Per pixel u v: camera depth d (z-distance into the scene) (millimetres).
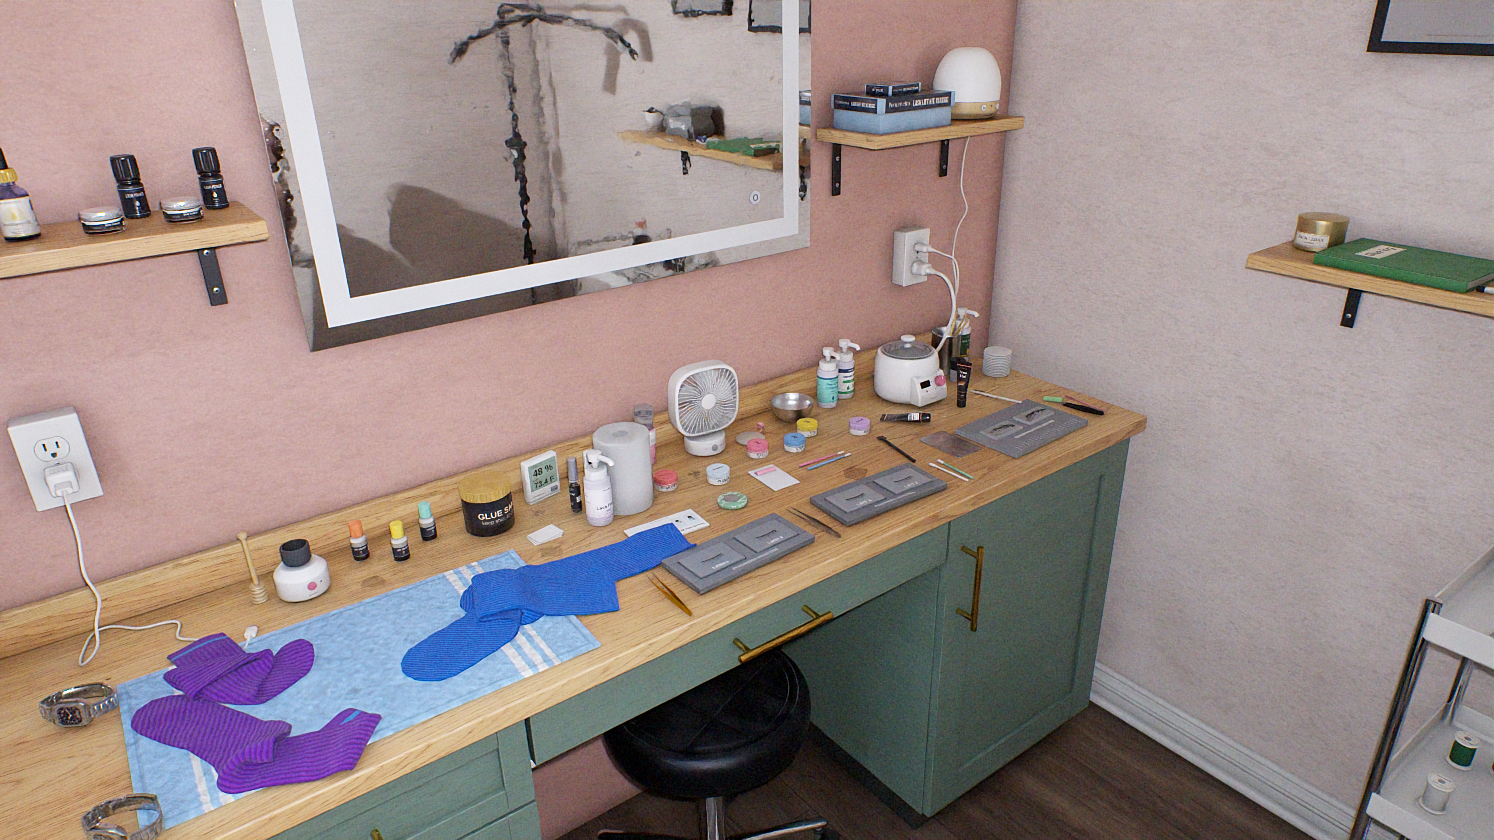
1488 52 1372
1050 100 1987
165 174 1179
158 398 1251
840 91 1779
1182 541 2006
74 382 1189
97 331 1187
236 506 1354
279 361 1328
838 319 1963
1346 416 1678
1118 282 1969
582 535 1477
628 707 1275
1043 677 1986
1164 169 1828
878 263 1982
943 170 2003
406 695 1139
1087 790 2029
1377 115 1522
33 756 1064
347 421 1412
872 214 1928
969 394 1959
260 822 978
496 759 1177
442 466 1528
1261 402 1794
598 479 1470
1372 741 1791
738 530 1459
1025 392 1964
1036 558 1817
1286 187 1660
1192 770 2075
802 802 2013
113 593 1277
